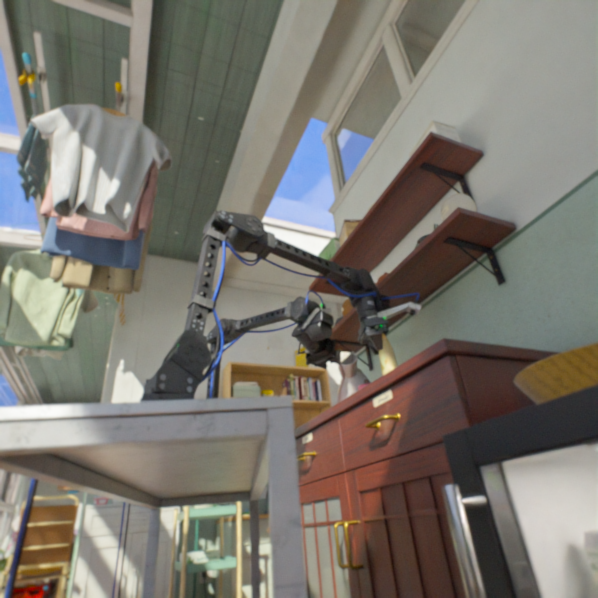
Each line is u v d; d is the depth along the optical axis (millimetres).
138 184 1875
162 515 2492
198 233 3539
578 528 580
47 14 1975
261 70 2335
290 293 4192
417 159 1227
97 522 2343
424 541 748
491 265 1149
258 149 2435
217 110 2529
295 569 417
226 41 2180
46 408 460
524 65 1142
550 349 964
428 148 1194
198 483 1139
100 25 2050
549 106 1051
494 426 530
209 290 846
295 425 3499
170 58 2232
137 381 3149
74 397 6954
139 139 2023
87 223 1904
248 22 2108
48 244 1878
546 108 1059
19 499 6440
